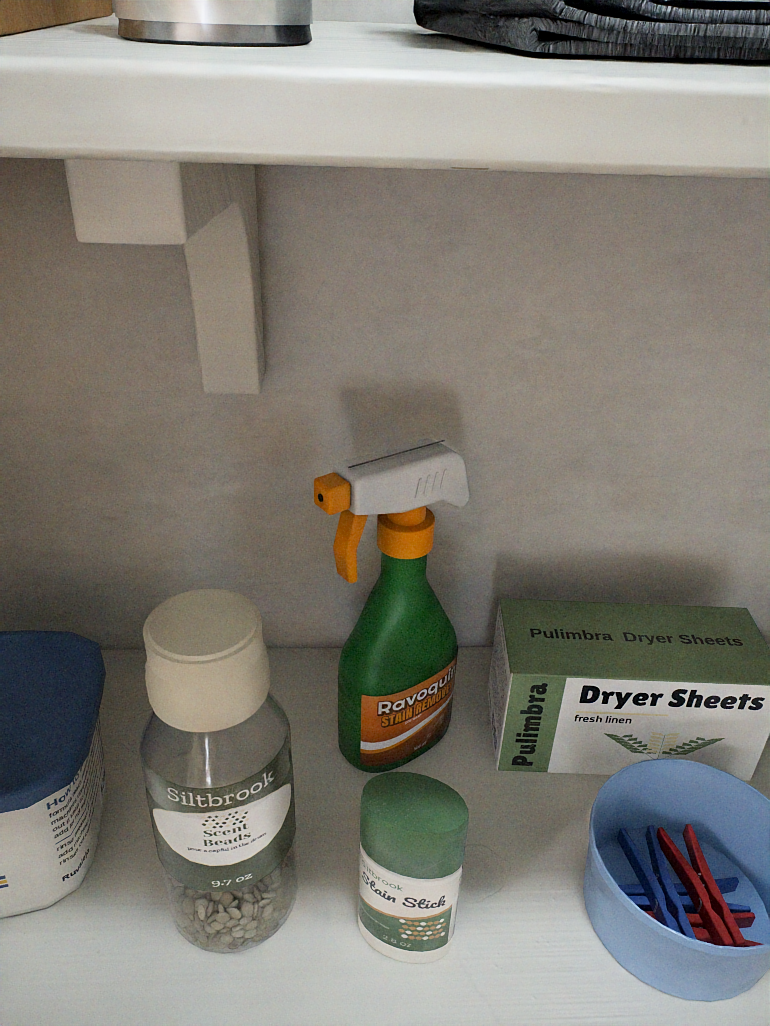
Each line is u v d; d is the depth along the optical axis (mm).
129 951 433
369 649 488
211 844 379
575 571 614
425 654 501
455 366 520
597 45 213
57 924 444
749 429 556
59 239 467
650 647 519
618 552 607
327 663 623
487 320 505
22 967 424
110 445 539
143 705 581
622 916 415
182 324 497
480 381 527
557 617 541
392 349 512
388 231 473
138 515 569
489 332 509
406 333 507
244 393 481
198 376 515
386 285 490
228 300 445
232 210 382
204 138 169
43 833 418
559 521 589
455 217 471
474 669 623
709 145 175
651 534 599
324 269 483
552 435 551
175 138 169
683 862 460
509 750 531
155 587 603
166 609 359
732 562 617
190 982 421
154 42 210
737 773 538
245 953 434
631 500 582
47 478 549
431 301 497
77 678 457
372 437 545
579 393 535
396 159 174
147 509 566
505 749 530
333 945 439
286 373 517
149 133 168
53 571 591
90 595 604
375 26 369
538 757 534
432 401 533
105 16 358
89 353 504
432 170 456
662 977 416
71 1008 408
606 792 466
